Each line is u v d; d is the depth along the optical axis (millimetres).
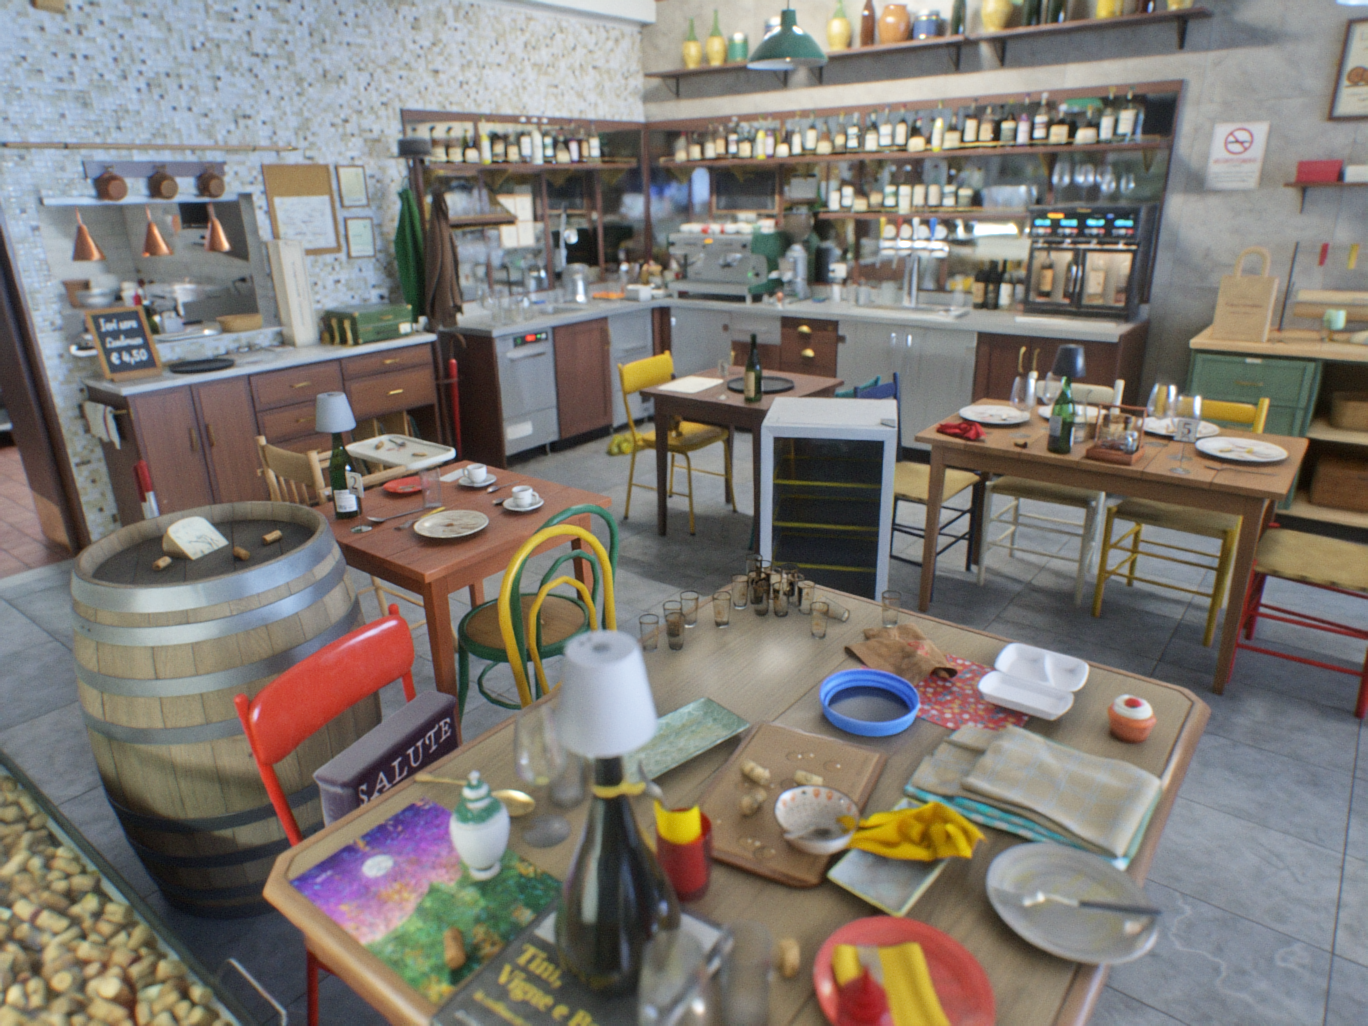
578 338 5865
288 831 1710
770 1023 1048
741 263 6249
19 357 4072
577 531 2330
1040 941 1126
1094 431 3294
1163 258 4939
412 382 5100
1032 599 3758
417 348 5085
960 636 1916
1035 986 1087
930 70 5425
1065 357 3027
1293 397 4197
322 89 4827
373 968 1136
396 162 5258
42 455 4262
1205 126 4651
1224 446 3149
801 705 1679
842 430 3180
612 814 1004
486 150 5584
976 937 1159
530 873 1285
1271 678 3134
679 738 1577
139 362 4125
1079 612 3637
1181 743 1540
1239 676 3151
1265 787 2584
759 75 6134
